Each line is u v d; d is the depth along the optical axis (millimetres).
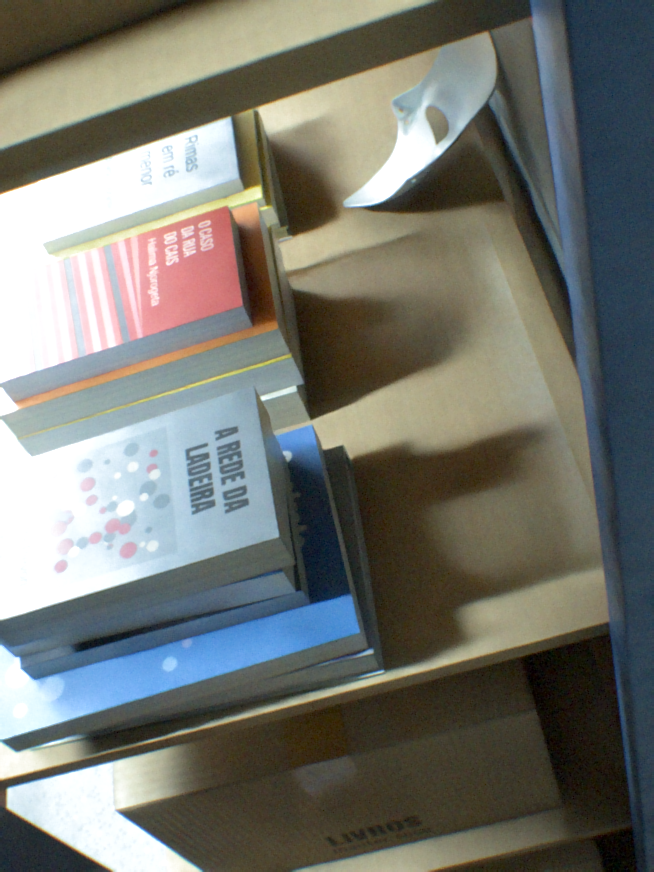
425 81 874
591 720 1001
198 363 715
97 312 727
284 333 724
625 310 346
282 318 737
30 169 318
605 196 306
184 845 895
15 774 661
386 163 909
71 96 316
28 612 577
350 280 843
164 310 709
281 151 970
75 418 739
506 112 859
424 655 633
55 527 607
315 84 310
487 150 1086
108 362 712
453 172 887
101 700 616
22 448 832
